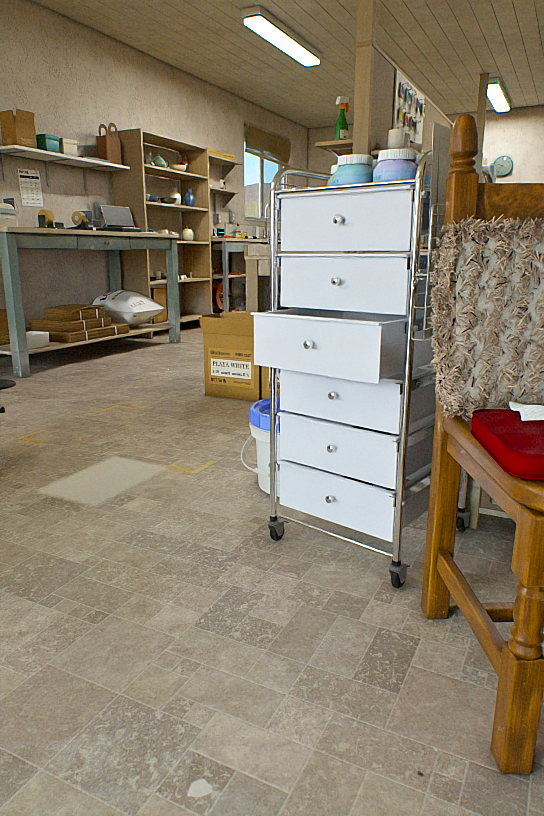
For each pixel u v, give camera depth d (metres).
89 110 4.829
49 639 1.186
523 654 0.829
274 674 1.088
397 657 1.134
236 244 6.163
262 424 1.823
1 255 3.485
